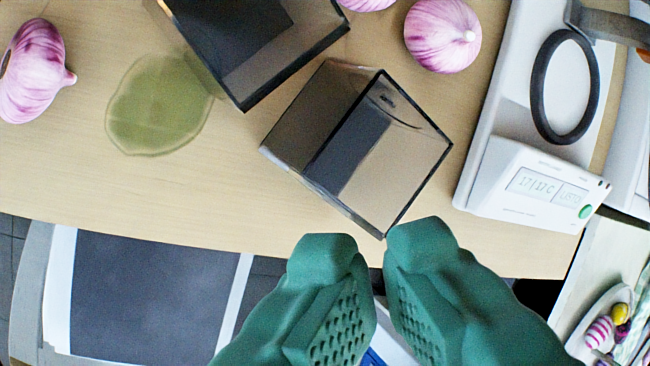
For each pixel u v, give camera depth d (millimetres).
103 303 962
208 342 1108
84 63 261
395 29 347
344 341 106
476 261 110
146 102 286
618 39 363
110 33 263
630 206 510
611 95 501
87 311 949
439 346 87
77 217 286
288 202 352
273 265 1419
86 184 284
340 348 103
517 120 404
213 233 333
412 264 106
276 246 358
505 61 382
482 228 452
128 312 995
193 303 1061
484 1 376
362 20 334
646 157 499
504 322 84
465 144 410
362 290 115
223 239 338
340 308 104
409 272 107
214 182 323
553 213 431
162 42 280
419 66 366
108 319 977
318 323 95
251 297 1419
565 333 935
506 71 383
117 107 279
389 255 113
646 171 509
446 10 318
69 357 370
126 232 305
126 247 954
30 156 260
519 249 491
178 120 299
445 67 338
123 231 304
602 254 905
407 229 111
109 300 967
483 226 452
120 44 268
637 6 480
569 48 412
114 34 264
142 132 291
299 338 91
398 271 109
